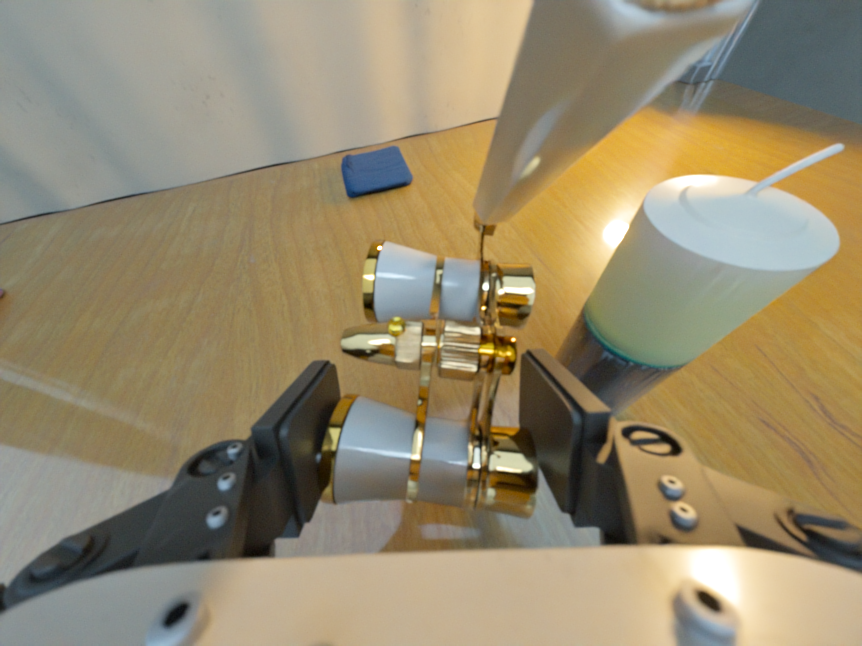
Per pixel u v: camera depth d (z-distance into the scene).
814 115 0.434
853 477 0.173
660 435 0.059
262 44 0.380
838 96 0.560
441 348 0.079
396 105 0.474
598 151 0.421
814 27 0.567
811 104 0.595
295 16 0.371
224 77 0.400
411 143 0.489
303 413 0.074
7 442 0.233
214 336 0.279
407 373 0.238
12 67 0.346
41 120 0.385
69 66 0.353
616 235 0.314
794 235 0.094
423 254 0.110
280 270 0.327
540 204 0.358
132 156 0.433
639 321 0.128
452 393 0.225
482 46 0.447
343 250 0.338
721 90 0.514
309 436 0.077
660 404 0.207
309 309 0.289
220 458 0.060
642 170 0.382
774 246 0.093
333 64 0.415
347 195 0.401
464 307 0.107
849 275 0.257
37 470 0.217
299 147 0.480
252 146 0.468
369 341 0.082
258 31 0.371
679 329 0.120
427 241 0.335
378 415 0.090
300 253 0.342
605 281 0.142
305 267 0.327
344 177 0.425
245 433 0.220
